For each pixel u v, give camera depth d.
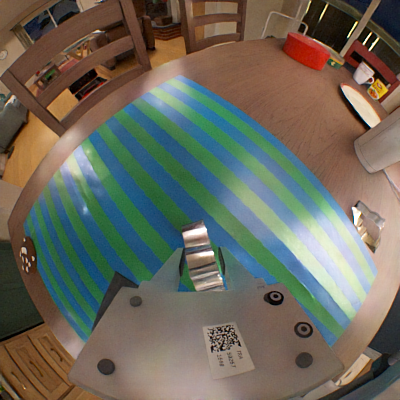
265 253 0.163
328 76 0.288
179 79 0.229
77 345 0.112
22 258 0.127
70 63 1.617
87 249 0.155
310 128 0.212
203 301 0.058
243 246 0.164
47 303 0.125
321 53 0.219
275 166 0.189
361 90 0.311
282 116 0.214
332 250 0.164
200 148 0.191
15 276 0.453
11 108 0.692
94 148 0.189
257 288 0.065
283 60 0.279
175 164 0.185
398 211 0.185
